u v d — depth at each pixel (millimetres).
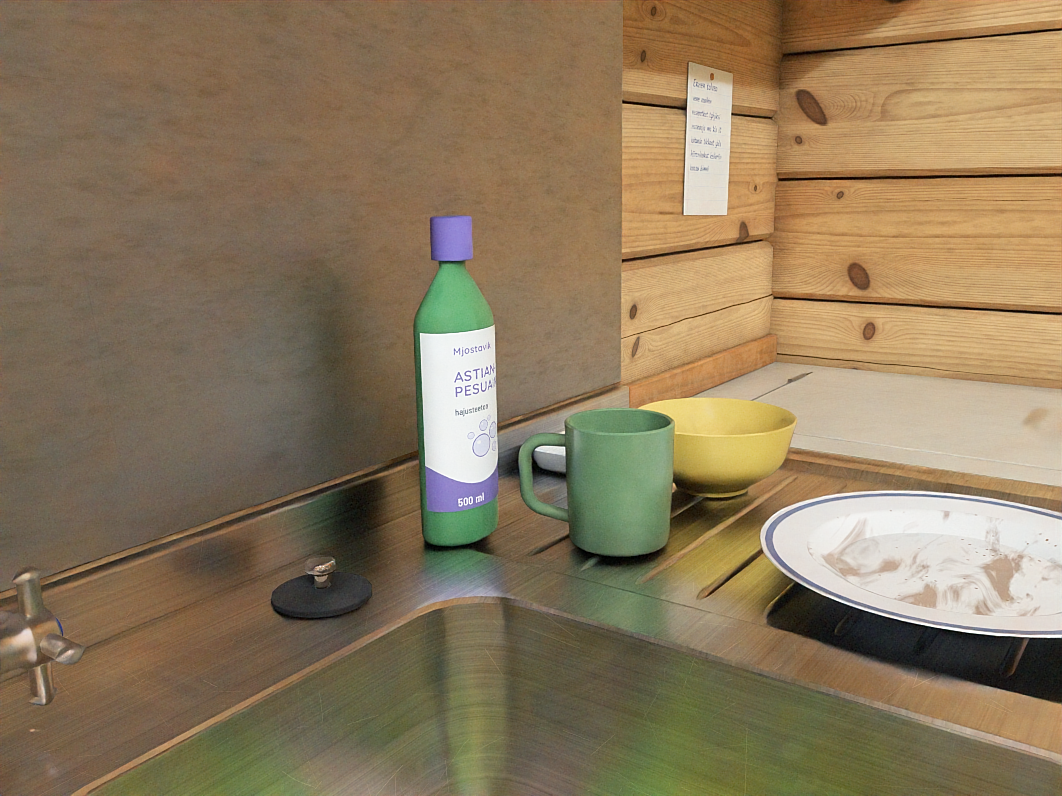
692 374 1169
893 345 1294
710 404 901
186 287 596
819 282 1336
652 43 1029
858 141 1271
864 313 1308
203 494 623
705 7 1117
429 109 754
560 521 774
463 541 703
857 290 1308
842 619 590
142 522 590
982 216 1202
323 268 684
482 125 808
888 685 504
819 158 1304
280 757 517
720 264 1230
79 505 555
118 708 494
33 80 507
